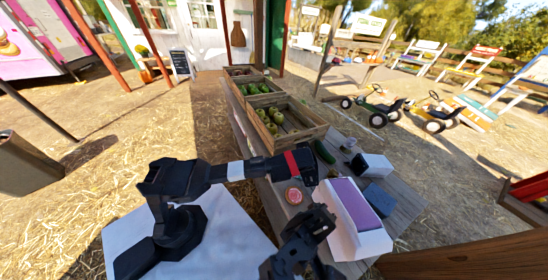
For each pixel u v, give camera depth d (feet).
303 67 17.247
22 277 2.195
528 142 7.104
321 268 0.708
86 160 4.329
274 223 2.706
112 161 4.382
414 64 19.996
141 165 4.350
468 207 3.883
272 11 12.388
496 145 6.591
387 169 1.722
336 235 1.082
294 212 1.462
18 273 2.224
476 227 3.436
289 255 0.618
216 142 5.437
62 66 8.401
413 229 3.362
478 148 6.289
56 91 8.173
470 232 3.336
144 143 5.127
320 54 14.598
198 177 0.878
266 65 15.444
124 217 1.741
